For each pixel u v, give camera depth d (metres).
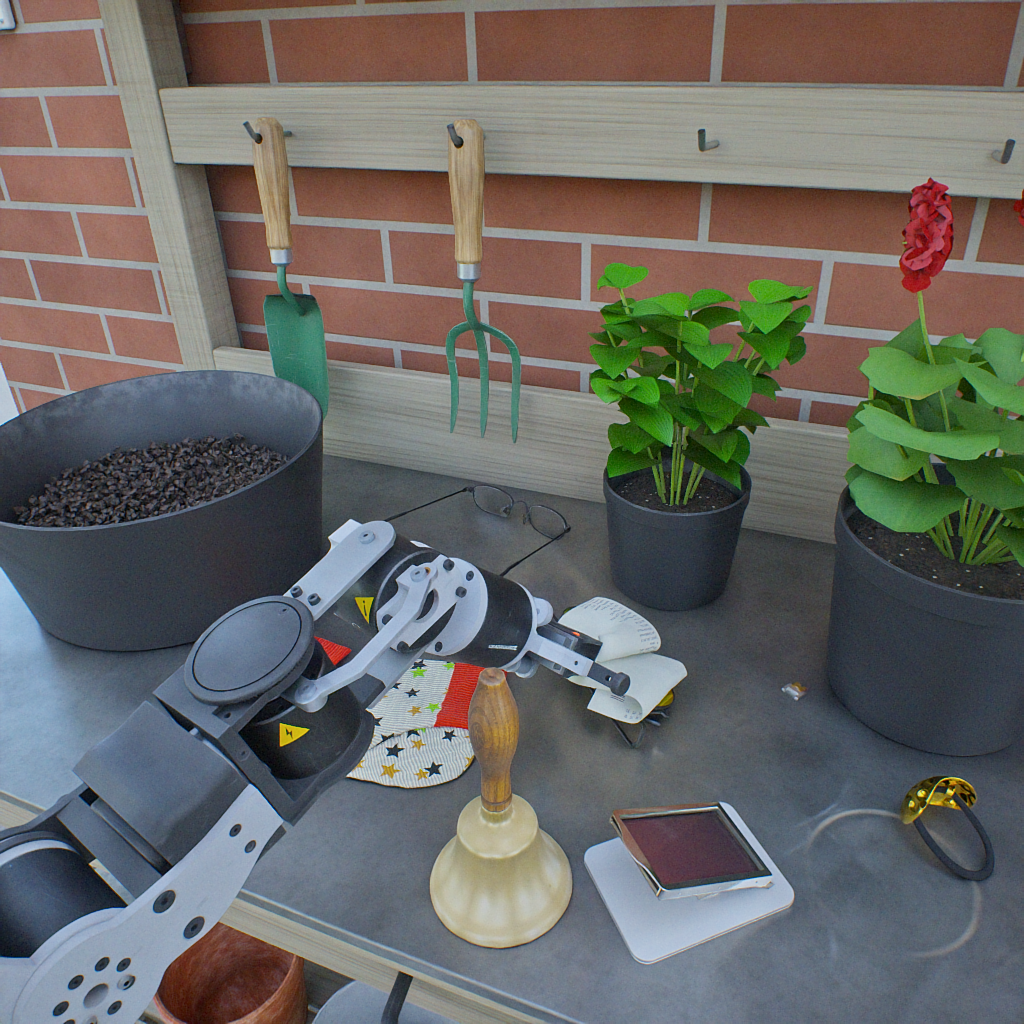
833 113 0.608
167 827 0.330
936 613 0.491
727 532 0.660
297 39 0.798
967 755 0.551
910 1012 0.413
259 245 0.933
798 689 0.610
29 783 0.555
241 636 0.389
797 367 0.774
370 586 0.418
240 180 0.900
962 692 0.517
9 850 0.344
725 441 0.613
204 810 0.341
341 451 0.950
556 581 0.736
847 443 0.724
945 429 0.521
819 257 0.719
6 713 0.612
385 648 0.380
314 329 0.855
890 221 0.685
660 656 0.624
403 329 0.916
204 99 0.798
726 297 0.646
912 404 0.537
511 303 0.852
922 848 0.494
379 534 0.427
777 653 0.647
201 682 0.372
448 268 0.859
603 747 0.571
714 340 0.791
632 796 0.534
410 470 0.920
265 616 0.396
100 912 0.318
